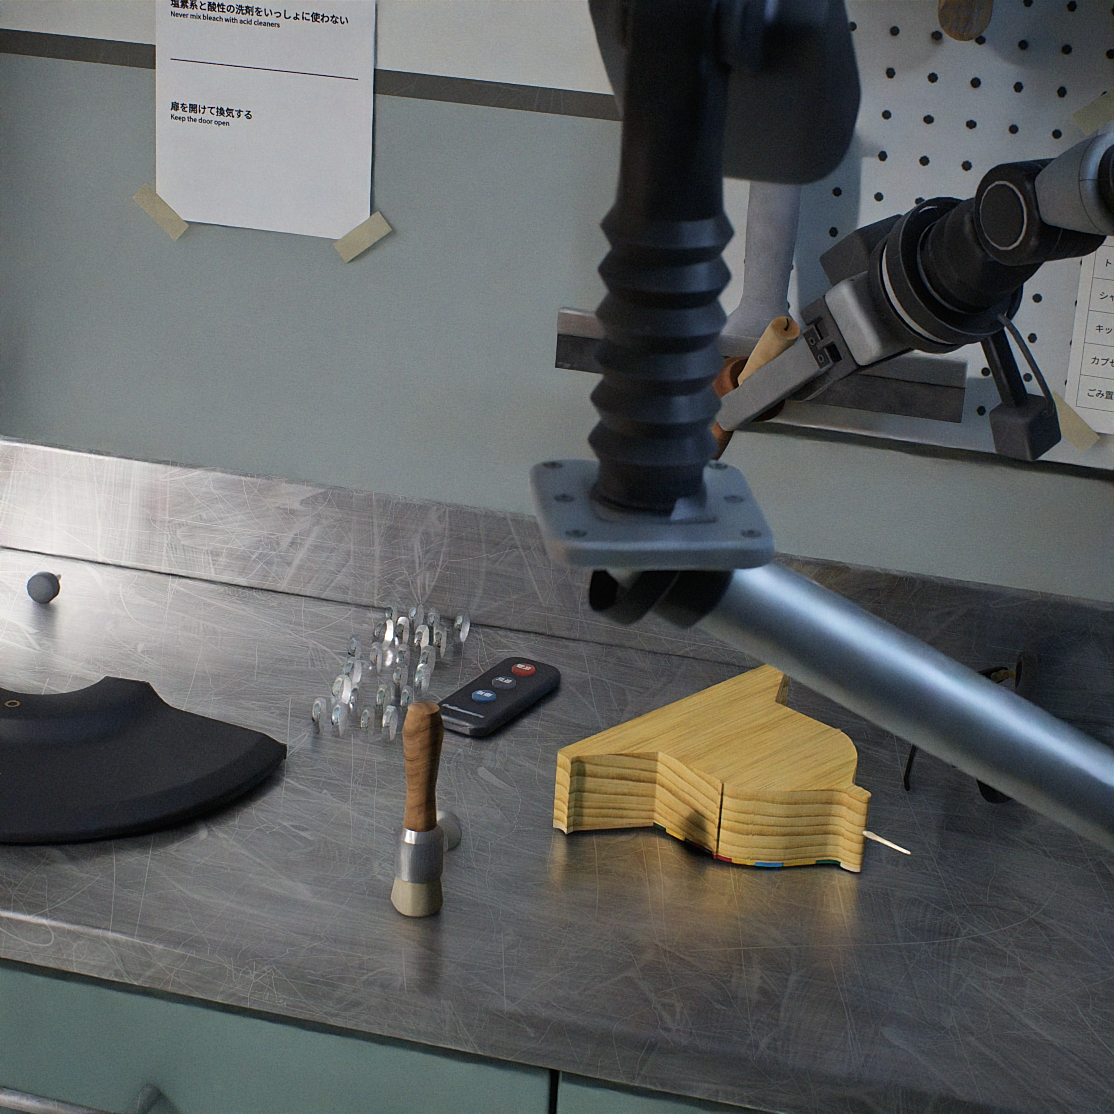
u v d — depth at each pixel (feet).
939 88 5.087
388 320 5.676
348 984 4.425
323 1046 4.573
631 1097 4.437
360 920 4.602
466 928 4.596
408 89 5.477
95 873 4.705
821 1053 4.285
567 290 5.541
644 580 2.290
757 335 5.206
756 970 4.514
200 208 5.692
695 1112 4.413
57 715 4.992
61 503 5.969
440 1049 4.508
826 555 5.594
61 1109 4.630
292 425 5.828
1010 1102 4.180
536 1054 4.371
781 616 2.353
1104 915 4.746
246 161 5.625
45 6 5.633
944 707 2.402
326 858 4.799
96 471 5.915
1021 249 3.820
